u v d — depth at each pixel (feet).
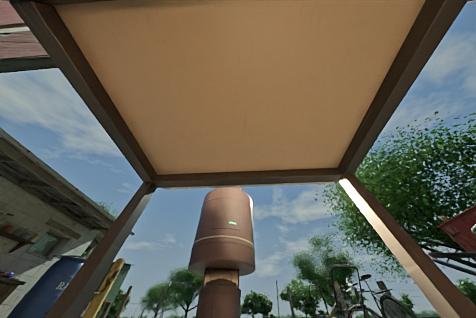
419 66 1.016
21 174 8.451
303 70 1.148
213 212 2.158
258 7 0.923
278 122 1.438
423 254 1.051
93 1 0.896
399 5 0.917
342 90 1.244
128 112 1.374
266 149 1.655
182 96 1.278
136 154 1.563
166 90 1.246
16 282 7.643
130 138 1.490
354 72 1.157
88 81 1.105
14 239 8.599
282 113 1.378
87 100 1.171
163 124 1.454
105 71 1.154
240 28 0.988
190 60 1.106
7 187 8.555
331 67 1.135
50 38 0.921
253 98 1.288
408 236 1.152
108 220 10.825
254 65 1.127
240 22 0.969
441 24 0.876
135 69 1.145
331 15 0.946
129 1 0.907
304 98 1.288
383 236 1.248
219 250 1.724
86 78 1.092
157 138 1.561
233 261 1.688
